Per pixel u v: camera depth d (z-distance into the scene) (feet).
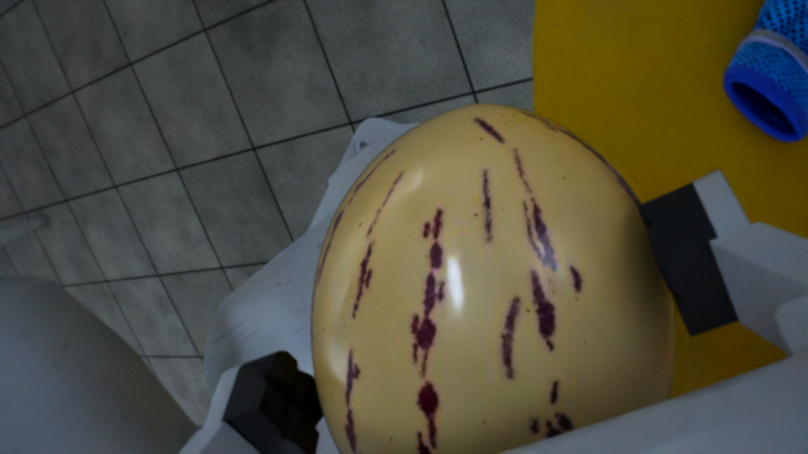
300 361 1.062
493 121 0.372
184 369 7.374
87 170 6.609
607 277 0.345
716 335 1.549
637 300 0.356
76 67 6.004
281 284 1.151
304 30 4.679
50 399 0.761
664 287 0.380
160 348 7.421
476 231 0.339
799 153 1.287
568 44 1.417
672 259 0.320
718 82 1.305
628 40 1.354
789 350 0.241
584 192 0.355
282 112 5.097
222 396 0.440
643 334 0.358
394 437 0.366
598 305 0.342
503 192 0.344
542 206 0.343
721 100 1.318
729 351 1.551
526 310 0.333
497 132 0.365
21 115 6.773
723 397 0.218
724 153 1.361
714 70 1.299
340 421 0.398
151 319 7.240
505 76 4.153
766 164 1.329
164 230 6.422
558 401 0.341
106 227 6.882
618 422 0.235
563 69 1.447
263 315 1.106
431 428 0.352
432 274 0.342
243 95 5.202
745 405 0.209
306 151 5.157
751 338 1.510
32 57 6.261
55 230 7.419
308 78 4.847
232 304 1.161
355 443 0.392
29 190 7.329
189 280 6.584
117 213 6.676
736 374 1.568
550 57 1.448
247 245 5.946
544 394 0.339
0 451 0.718
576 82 1.446
